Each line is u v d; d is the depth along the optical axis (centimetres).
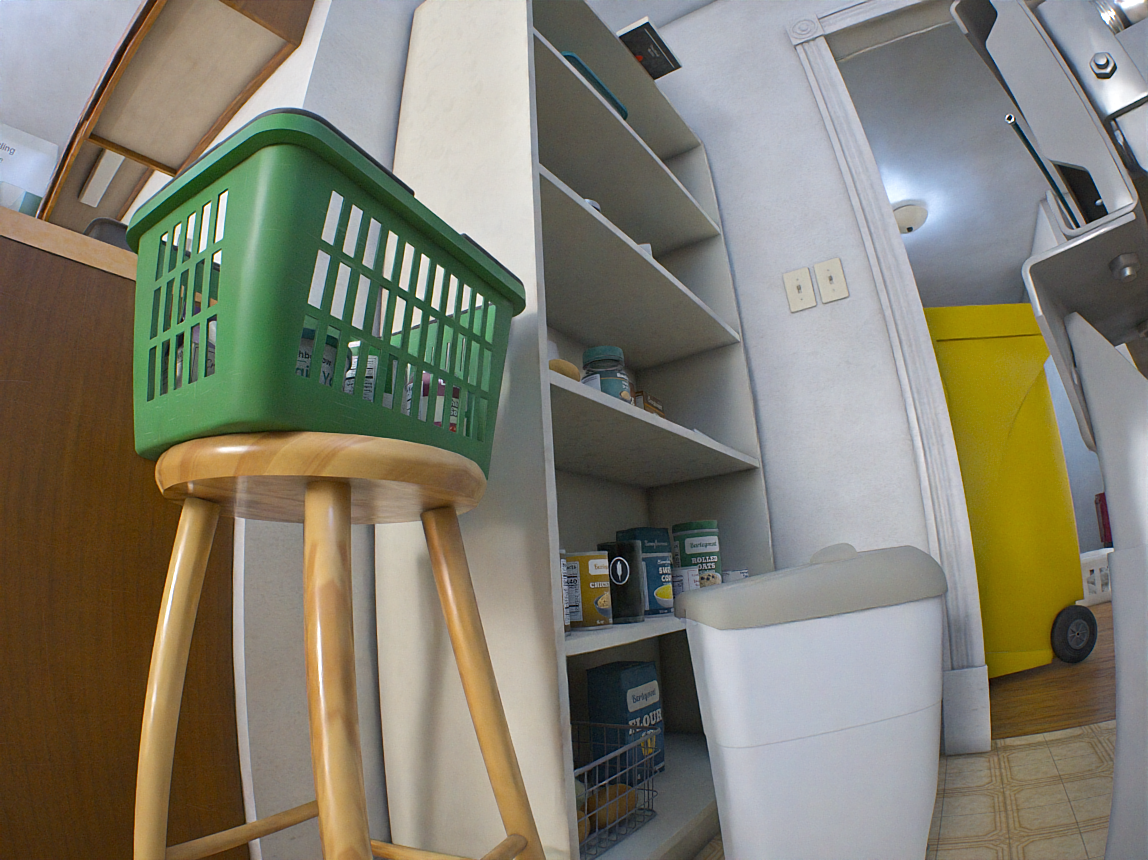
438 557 56.2
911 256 376.9
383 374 49.4
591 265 113.4
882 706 67.6
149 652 58.5
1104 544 410.8
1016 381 179.9
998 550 167.9
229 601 69.3
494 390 65.5
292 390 40.3
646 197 146.3
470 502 55.5
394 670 79.5
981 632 111.2
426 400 63.5
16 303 52.0
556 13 124.5
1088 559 251.9
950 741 108.2
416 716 75.5
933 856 66.5
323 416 43.0
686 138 170.5
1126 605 23.7
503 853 46.6
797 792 64.7
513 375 77.1
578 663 120.5
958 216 327.3
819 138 158.5
